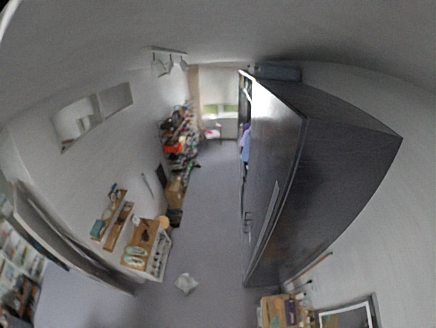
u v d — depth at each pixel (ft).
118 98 6.103
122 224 4.605
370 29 0.360
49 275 3.866
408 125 0.973
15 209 0.971
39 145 1.685
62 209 2.380
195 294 5.635
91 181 3.632
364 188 1.679
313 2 0.388
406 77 0.679
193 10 0.666
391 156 1.292
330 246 2.928
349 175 1.540
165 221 7.517
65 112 6.191
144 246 5.162
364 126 1.169
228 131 17.311
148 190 7.530
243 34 1.474
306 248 2.847
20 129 1.054
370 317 0.839
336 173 1.531
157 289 5.640
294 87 2.925
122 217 4.797
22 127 1.104
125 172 5.556
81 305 3.569
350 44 0.821
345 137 1.242
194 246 7.764
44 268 3.967
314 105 1.615
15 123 0.880
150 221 6.157
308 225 2.217
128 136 5.679
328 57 2.041
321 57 2.316
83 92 2.908
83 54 0.785
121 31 0.703
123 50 1.345
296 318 2.961
